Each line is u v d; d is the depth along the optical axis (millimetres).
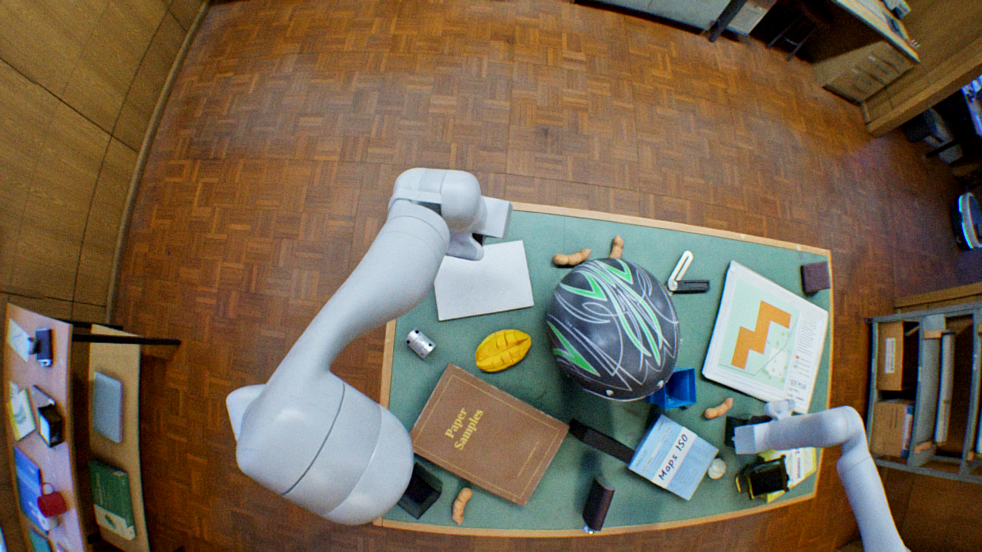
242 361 1578
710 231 961
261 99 1783
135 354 1323
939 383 1223
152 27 1465
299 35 1856
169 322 1583
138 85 1505
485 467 814
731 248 957
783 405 684
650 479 827
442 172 462
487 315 902
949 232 1938
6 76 667
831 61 1834
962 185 2070
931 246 1887
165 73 1695
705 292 934
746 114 1904
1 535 540
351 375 1595
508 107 1820
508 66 1861
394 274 334
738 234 964
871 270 1802
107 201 1455
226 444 1510
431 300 902
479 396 839
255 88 1793
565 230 942
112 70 1283
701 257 948
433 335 890
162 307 1592
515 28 1906
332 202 1709
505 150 1782
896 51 1333
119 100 1394
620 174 1791
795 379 895
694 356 906
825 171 1887
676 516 837
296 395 218
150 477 1444
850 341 1718
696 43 1970
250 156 1730
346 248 1679
